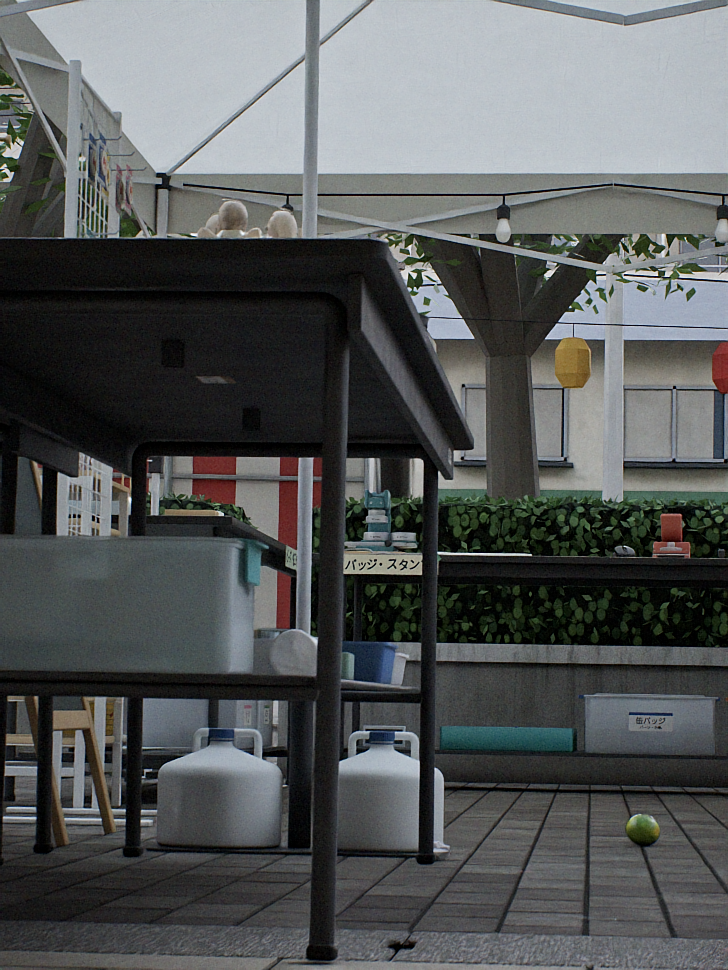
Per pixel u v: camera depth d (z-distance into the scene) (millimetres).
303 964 2440
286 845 4353
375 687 3191
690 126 7897
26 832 4714
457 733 7466
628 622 8339
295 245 2397
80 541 2621
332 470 2514
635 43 7542
